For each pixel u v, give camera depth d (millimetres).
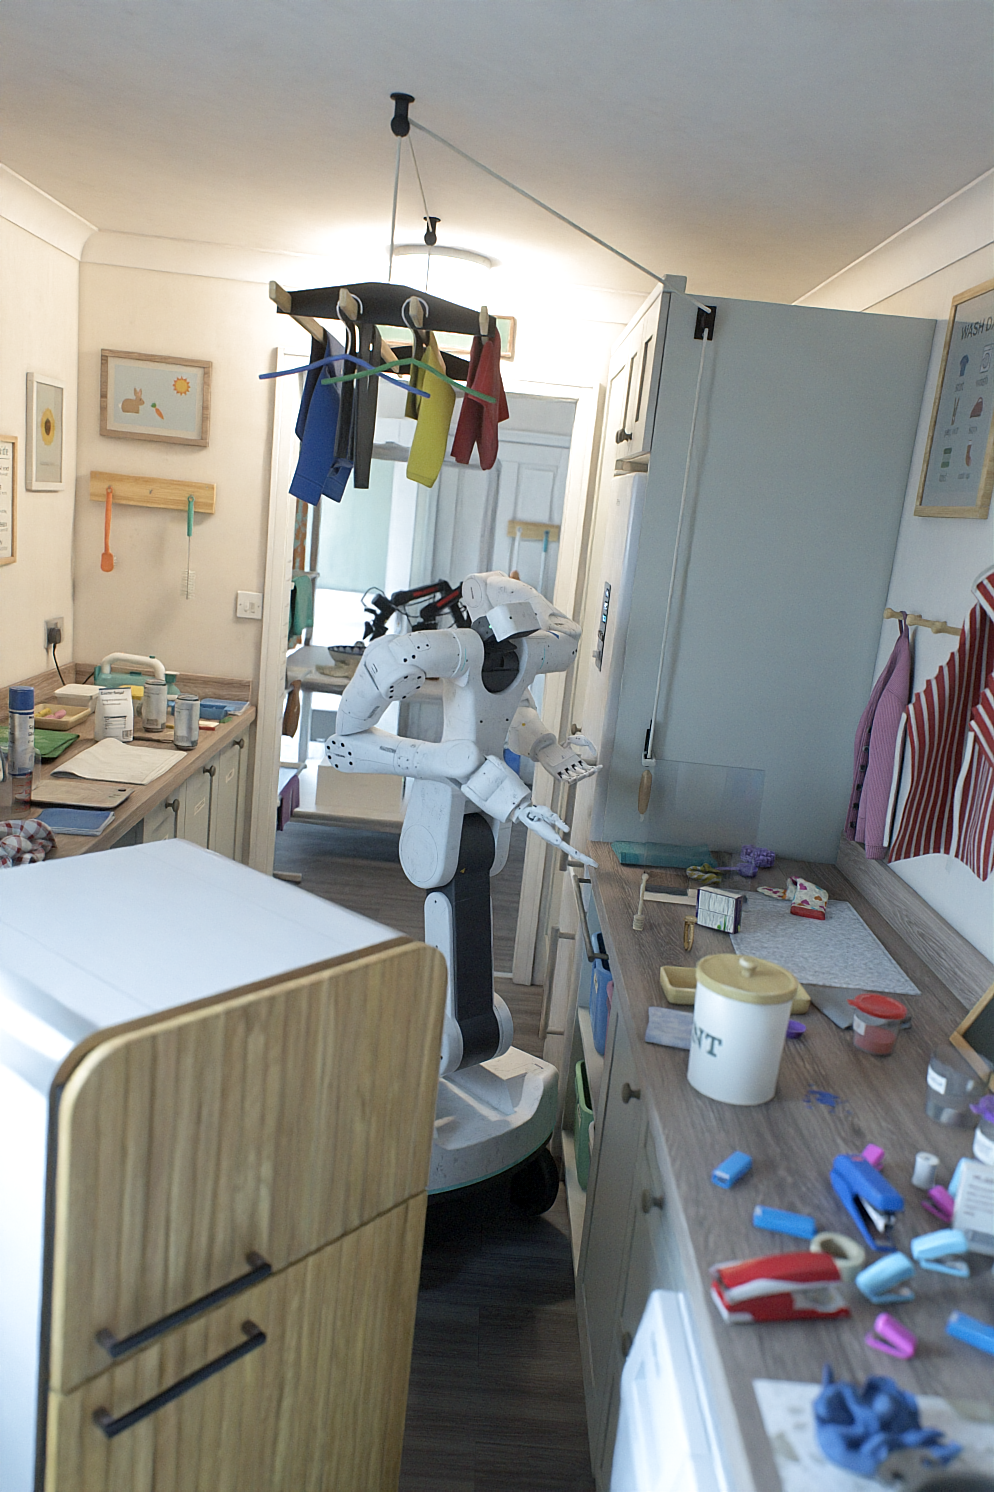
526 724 2707
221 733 3503
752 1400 1064
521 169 2429
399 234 3167
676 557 2626
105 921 1483
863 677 2724
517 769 6835
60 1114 1170
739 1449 1015
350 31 1799
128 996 1283
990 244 2313
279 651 3926
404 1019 1509
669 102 1953
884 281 2903
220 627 3909
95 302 3691
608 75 1862
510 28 1721
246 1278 1339
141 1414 1259
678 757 2762
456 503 6765
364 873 5190
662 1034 1754
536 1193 2835
